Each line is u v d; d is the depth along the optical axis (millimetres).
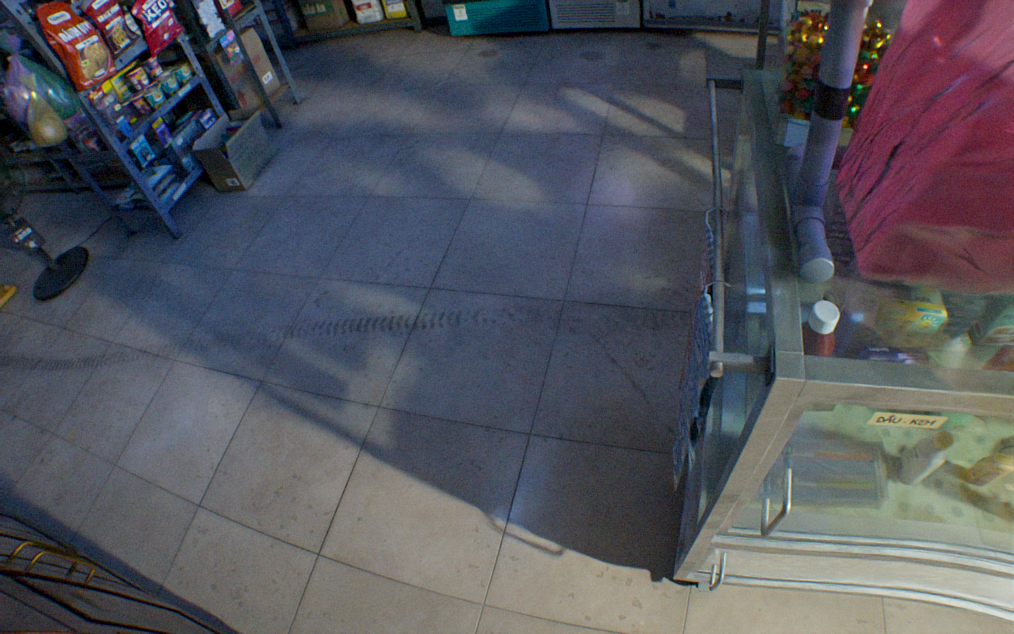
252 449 1475
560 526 1201
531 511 1238
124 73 2156
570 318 1596
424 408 1480
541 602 1090
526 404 1434
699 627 986
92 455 1542
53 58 1559
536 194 1996
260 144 2475
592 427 1356
